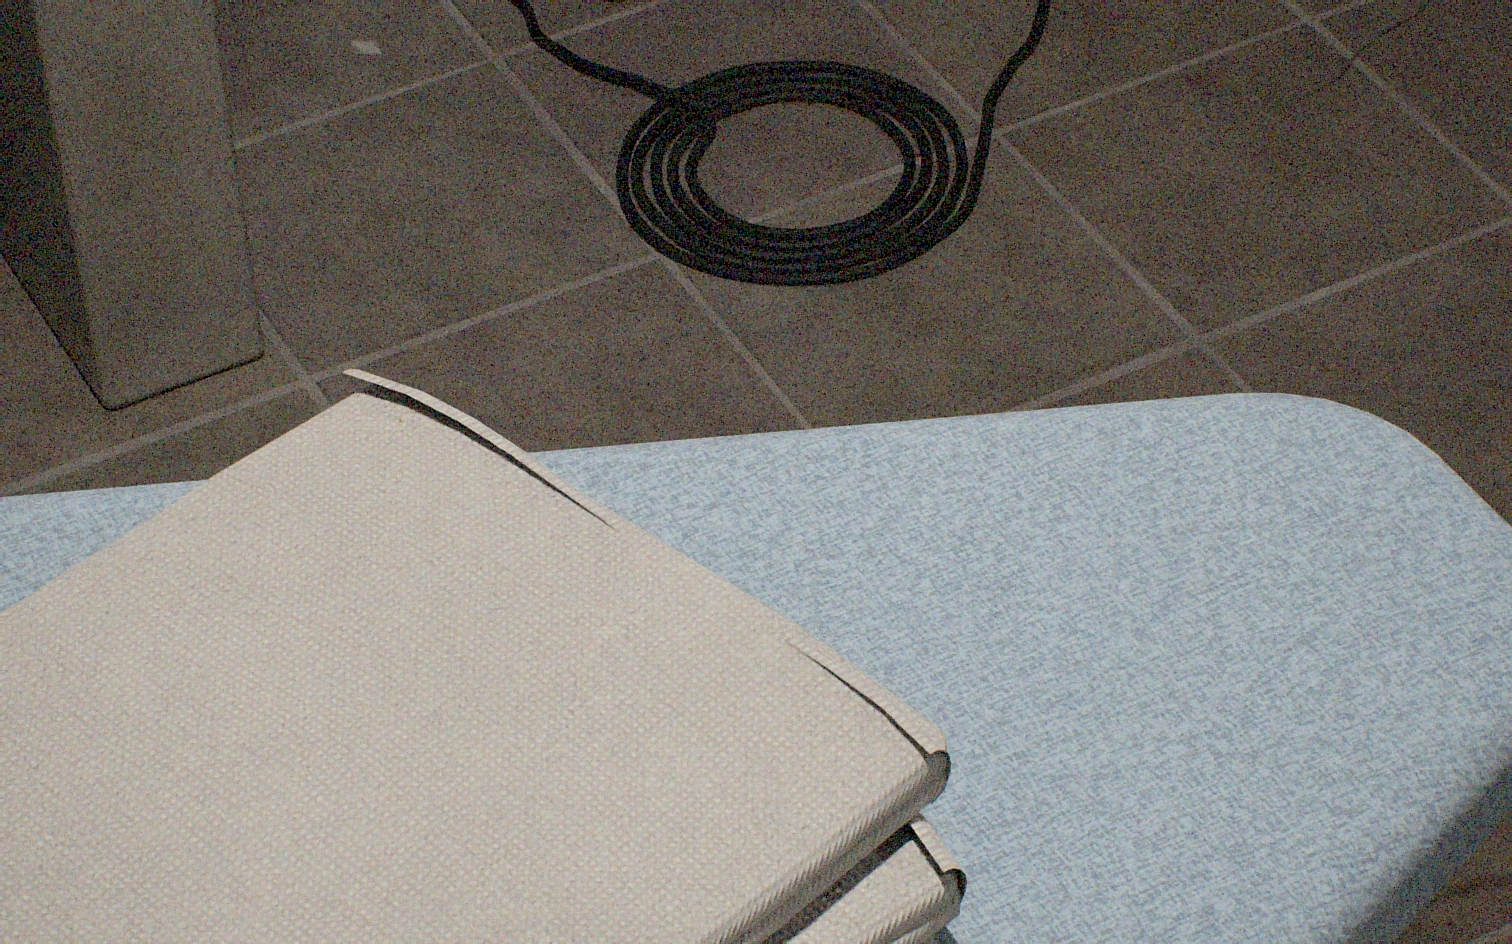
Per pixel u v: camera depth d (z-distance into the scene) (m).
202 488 0.740
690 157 2.303
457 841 0.672
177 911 0.666
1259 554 0.767
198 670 0.705
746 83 2.356
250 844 0.675
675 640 0.704
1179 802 0.722
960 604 0.760
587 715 0.693
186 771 0.687
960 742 0.734
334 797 0.680
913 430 0.797
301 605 0.715
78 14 2.017
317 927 0.661
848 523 0.777
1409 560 0.764
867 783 0.681
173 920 0.664
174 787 0.684
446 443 0.747
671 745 0.687
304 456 0.746
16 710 0.700
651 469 0.791
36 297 2.228
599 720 0.692
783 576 0.768
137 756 0.690
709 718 0.691
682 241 2.252
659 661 0.701
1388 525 0.771
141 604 0.718
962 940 0.700
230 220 2.134
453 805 0.678
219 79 2.080
